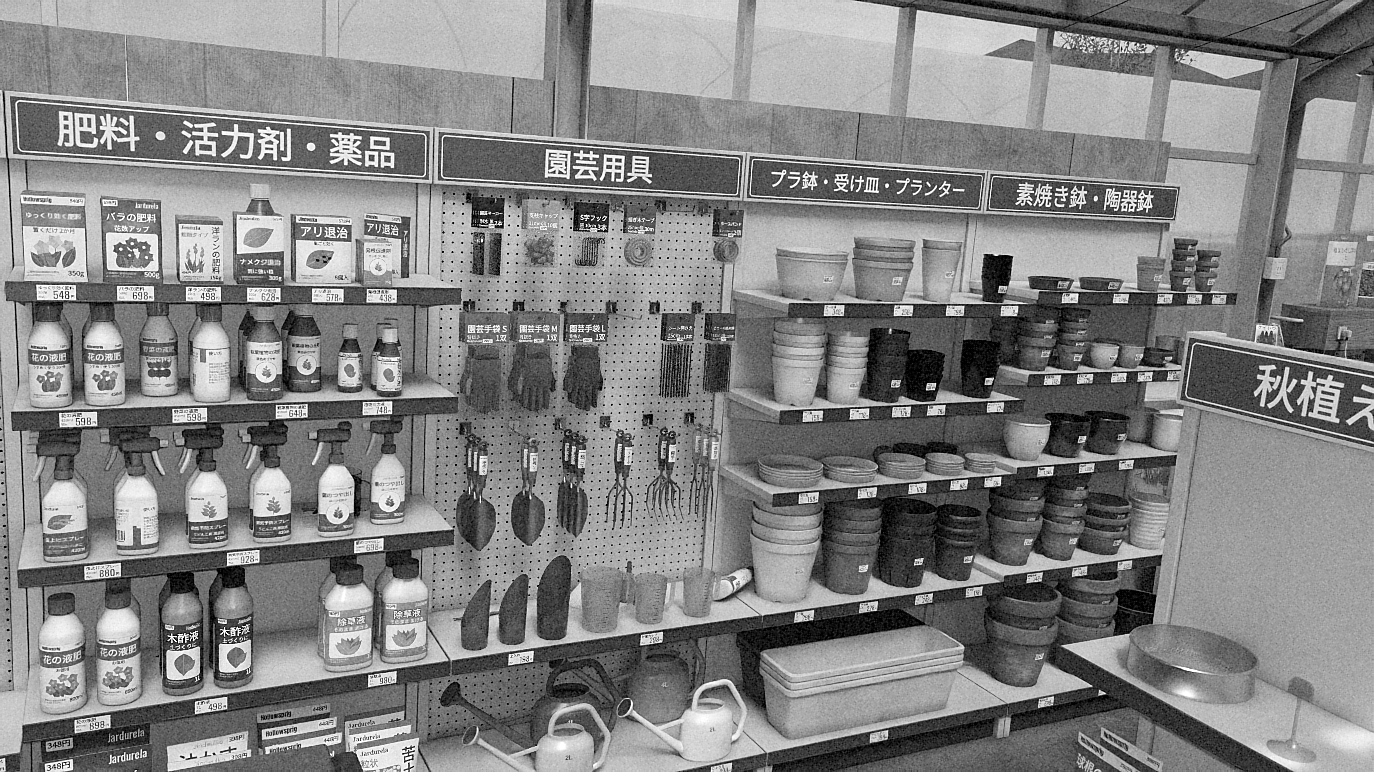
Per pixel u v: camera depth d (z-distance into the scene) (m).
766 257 3.373
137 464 2.427
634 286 3.192
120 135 2.514
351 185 2.789
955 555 3.591
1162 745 2.257
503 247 2.995
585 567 3.218
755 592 3.398
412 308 2.915
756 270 3.366
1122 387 4.179
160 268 2.362
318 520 2.631
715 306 3.325
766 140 3.389
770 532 3.272
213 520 2.507
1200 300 3.800
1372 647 1.882
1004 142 3.807
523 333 2.888
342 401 2.555
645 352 3.248
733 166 3.223
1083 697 3.789
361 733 2.783
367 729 2.788
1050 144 3.901
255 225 2.430
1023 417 3.757
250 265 2.441
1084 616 3.814
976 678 3.804
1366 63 4.182
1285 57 4.412
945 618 3.994
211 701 2.554
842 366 3.239
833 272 3.149
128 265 2.337
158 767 2.849
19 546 2.603
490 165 2.901
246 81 2.713
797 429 3.546
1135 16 4.023
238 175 2.669
